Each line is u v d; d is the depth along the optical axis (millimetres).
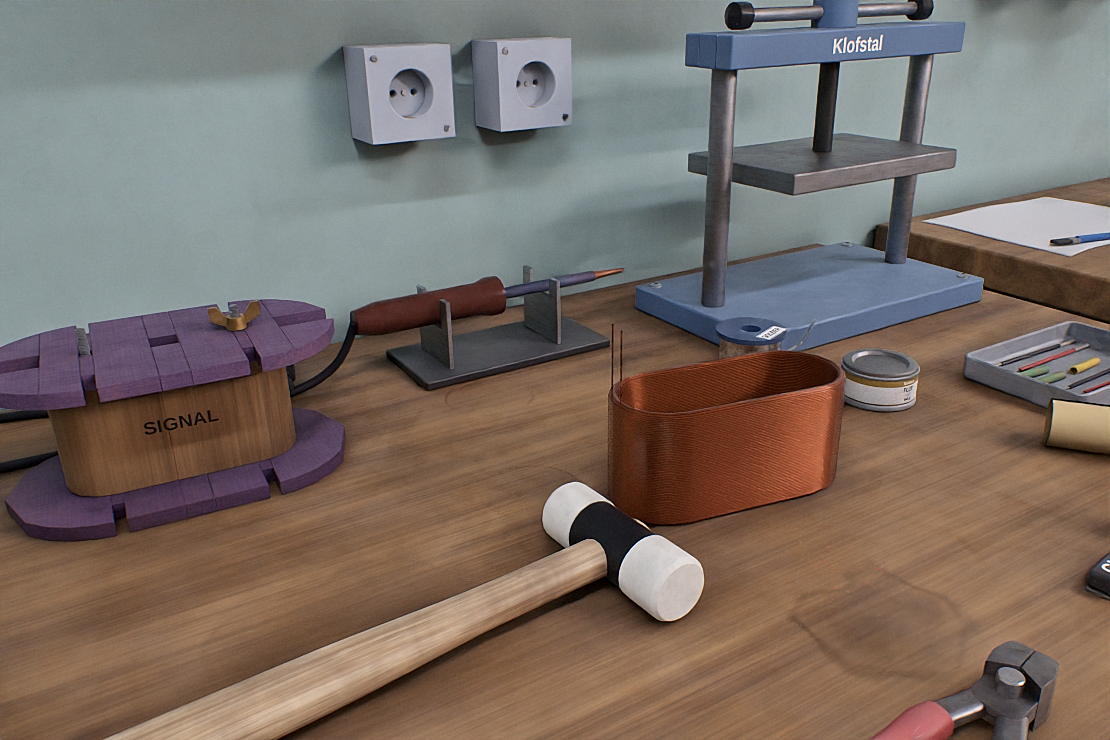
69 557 529
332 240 819
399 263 860
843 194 1146
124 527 558
